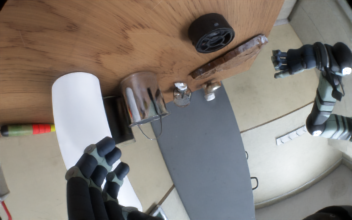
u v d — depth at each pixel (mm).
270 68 1154
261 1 75
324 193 532
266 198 1205
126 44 109
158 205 490
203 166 618
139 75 178
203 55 195
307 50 131
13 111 69
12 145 97
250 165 1316
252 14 101
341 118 153
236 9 92
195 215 653
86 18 56
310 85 925
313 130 240
